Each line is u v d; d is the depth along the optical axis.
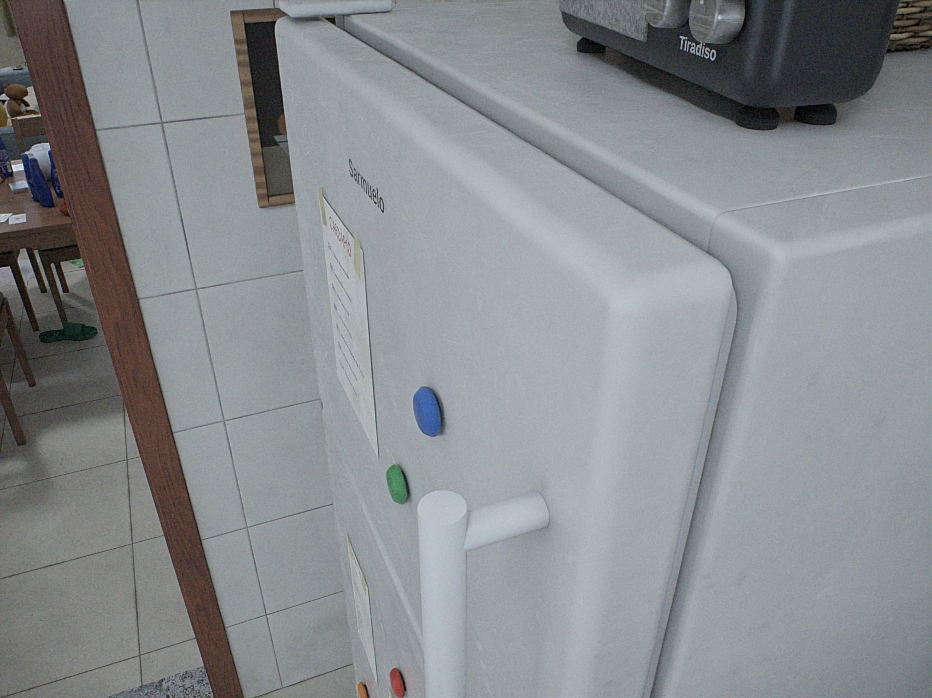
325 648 1.981
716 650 0.403
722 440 0.320
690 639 0.385
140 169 1.215
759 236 0.279
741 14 0.359
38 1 1.038
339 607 1.923
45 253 3.346
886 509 0.400
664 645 0.402
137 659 2.061
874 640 0.488
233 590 1.751
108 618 2.176
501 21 0.688
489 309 0.364
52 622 2.161
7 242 2.732
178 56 1.154
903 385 0.344
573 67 0.521
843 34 0.361
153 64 1.146
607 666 0.365
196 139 1.226
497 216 0.333
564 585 0.348
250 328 1.434
